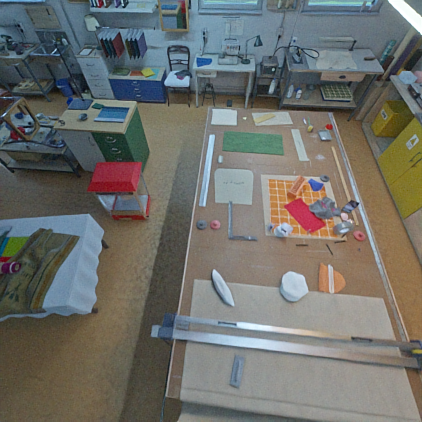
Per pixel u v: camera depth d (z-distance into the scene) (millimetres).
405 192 2903
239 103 4497
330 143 2529
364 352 1418
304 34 3675
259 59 4055
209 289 1690
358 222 1978
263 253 1838
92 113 2912
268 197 2139
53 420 1976
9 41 4213
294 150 2478
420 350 1387
